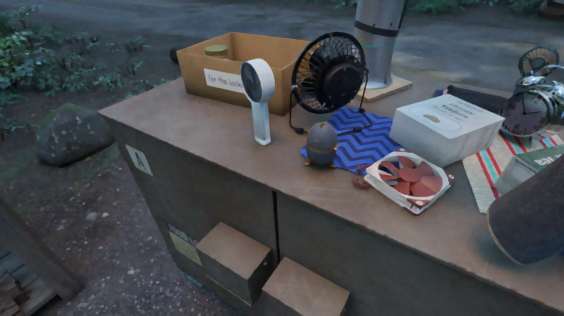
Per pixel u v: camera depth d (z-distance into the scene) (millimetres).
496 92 851
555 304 347
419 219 459
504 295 382
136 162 849
